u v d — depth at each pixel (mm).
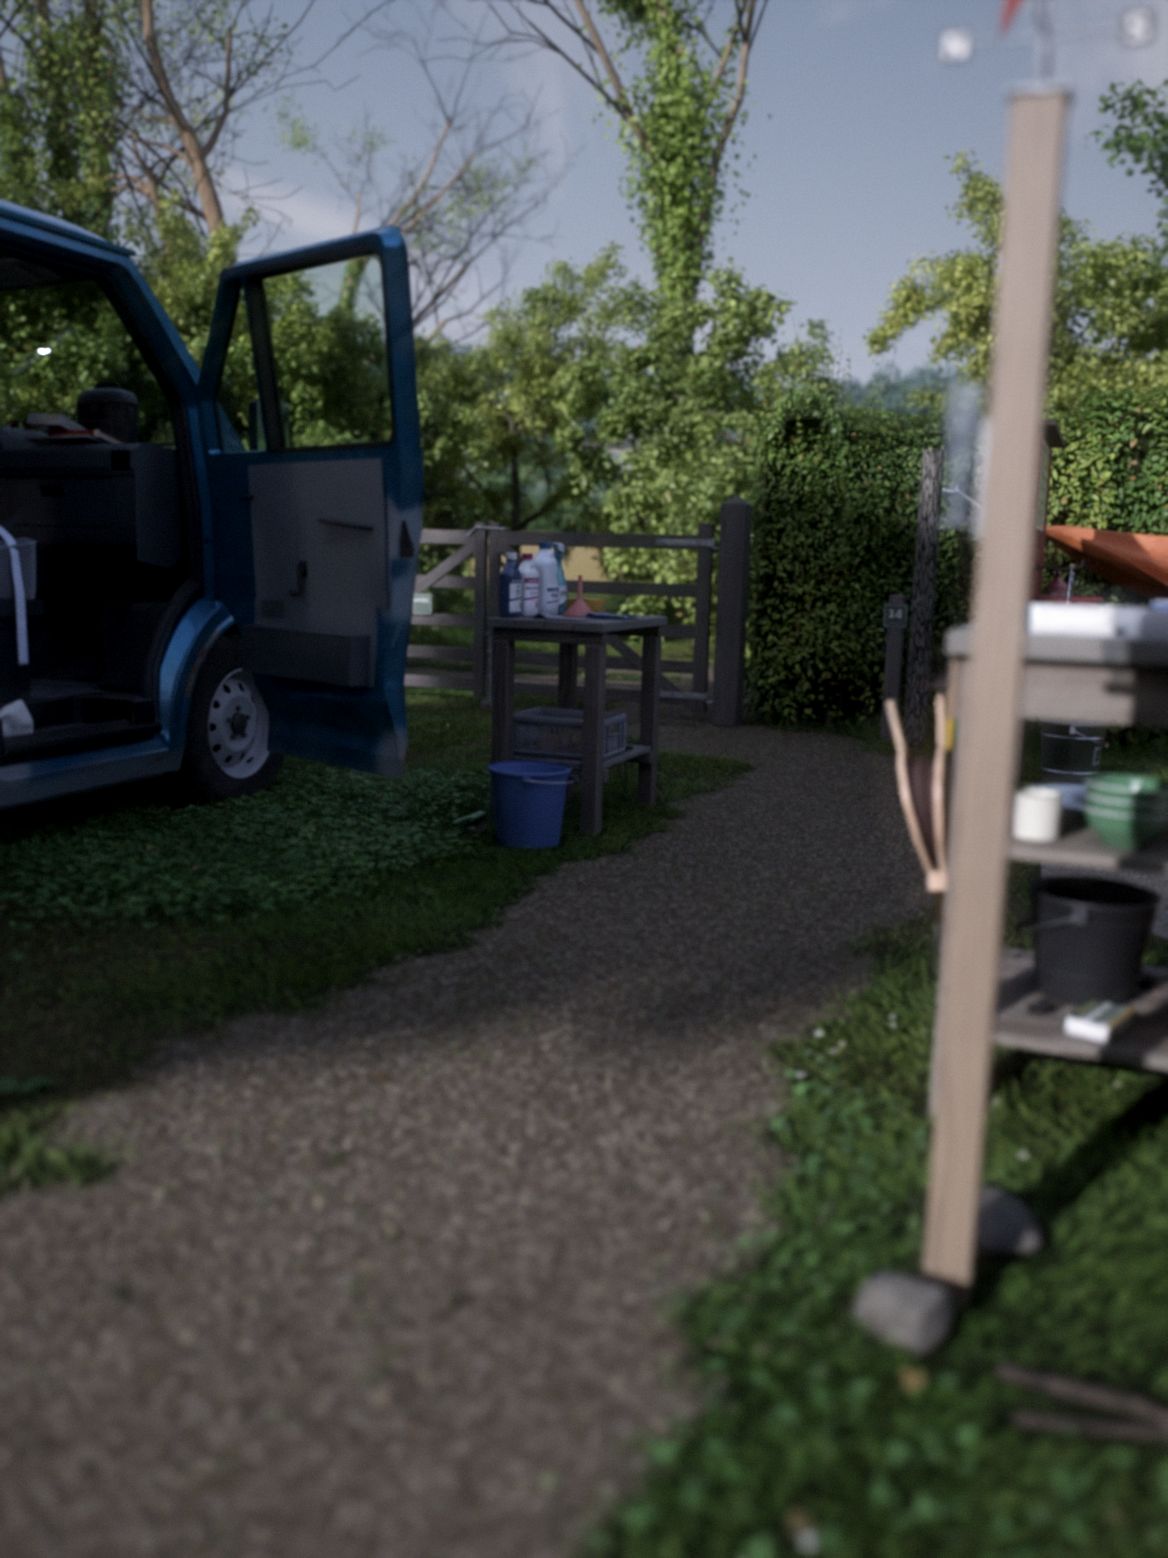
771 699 7947
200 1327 1639
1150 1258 1855
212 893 3454
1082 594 7018
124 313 4206
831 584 7592
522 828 4335
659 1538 1305
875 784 5824
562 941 3330
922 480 6751
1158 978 2600
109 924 3364
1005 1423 1495
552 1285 1758
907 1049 2625
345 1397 1511
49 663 4809
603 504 15196
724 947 3316
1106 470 6899
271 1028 2670
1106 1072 2525
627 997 2920
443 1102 2335
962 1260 1716
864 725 7311
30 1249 1807
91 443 4423
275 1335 1627
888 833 4773
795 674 7791
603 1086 2426
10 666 4031
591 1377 1562
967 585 7240
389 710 3860
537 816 4328
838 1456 1433
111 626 4455
